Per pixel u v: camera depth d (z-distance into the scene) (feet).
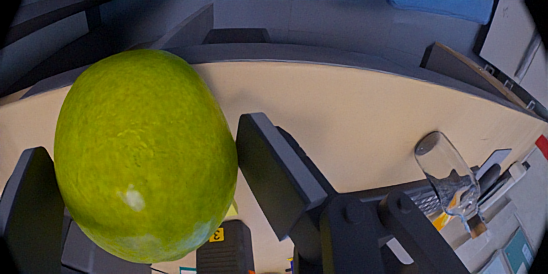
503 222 2.010
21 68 0.678
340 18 2.361
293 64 0.306
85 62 1.565
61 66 1.162
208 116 0.176
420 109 0.406
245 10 2.182
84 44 1.467
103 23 1.777
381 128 0.433
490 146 0.690
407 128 0.448
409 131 0.457
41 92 0.218
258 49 0.326
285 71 0.311
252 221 0.679
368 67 0.325
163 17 2.018
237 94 0.329
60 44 1.116
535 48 1.048
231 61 0.288
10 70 0.563
